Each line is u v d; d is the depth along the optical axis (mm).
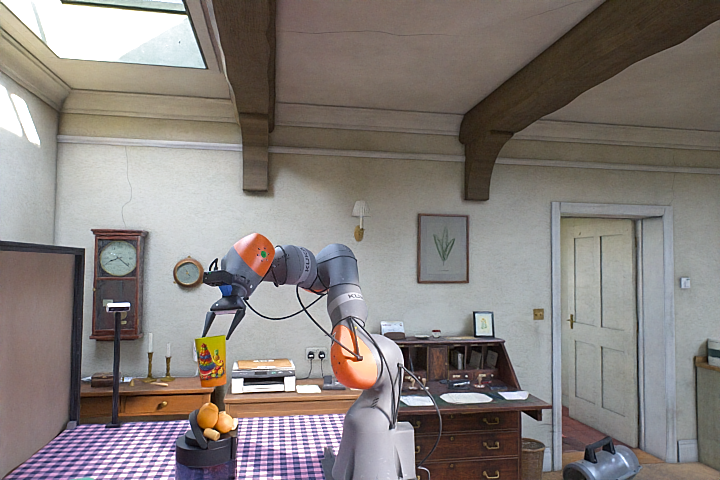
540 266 3853
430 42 2501
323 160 3594
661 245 4060
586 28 2225
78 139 3297
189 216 3418
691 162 4123
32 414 1796
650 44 2026
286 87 3153
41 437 1871
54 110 3234
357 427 1516
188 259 3382
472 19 2265
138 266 3225
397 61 2736
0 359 1577
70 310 2123
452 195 3752
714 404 3864
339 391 3134
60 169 3289
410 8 2174
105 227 3323
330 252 1796
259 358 3461
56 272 1973
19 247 1627
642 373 4228
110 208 3333
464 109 3555
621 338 4437
